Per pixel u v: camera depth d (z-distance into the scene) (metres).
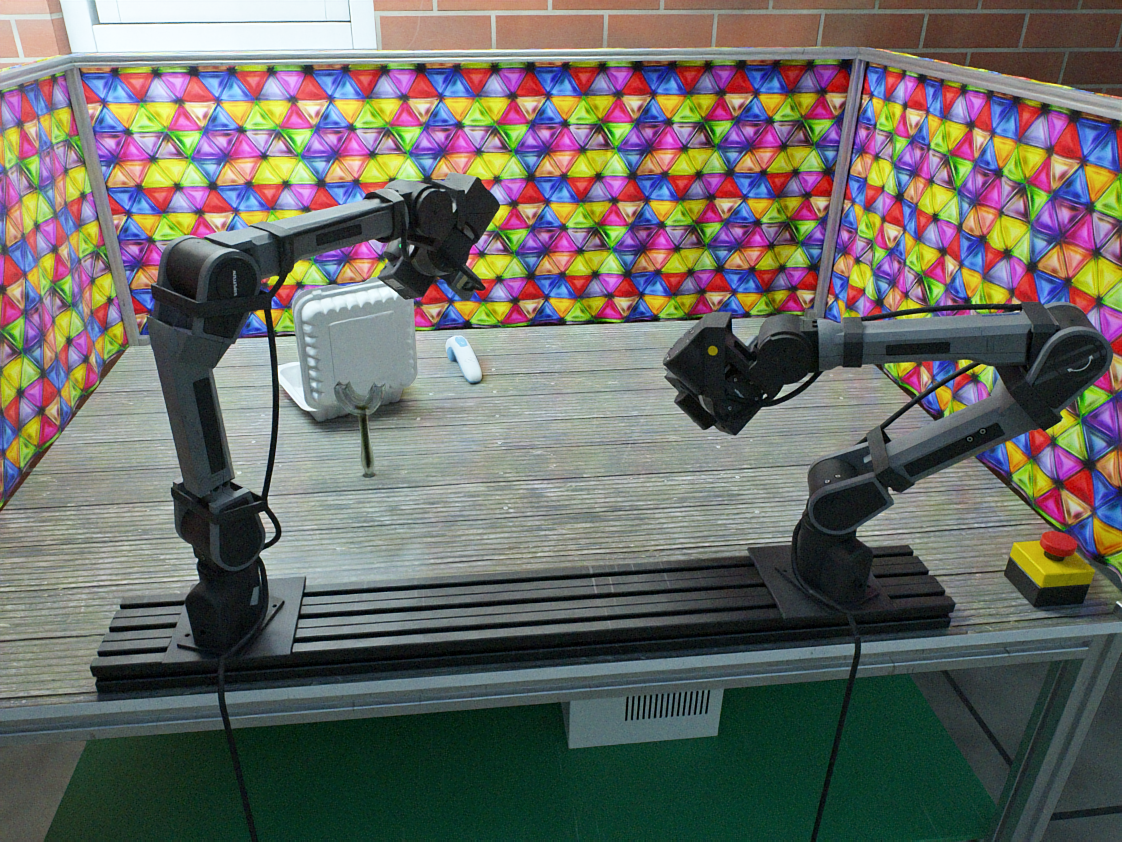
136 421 1.526
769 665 1.046
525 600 1.043
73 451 1.432
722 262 1.916
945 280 1.504
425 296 1.867
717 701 1.470
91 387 1.633
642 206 1.831
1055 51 1.843
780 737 1.508
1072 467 1.206
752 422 1.524
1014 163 1.291
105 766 1.452
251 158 1.702
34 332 1.414
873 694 1.597
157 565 1.163
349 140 1.705
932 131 1.511
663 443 1.458
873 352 0.900
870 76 1.712
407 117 1.694
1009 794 1.273
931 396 1.551
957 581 1.134
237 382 1.667
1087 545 1.180
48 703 0.946
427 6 1.668
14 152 1.397
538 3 1.688
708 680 1.047
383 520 1.257
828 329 0.911
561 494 1.318
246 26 1.704
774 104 1.756
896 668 1.073
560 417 1.540
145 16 1.693
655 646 1.014
